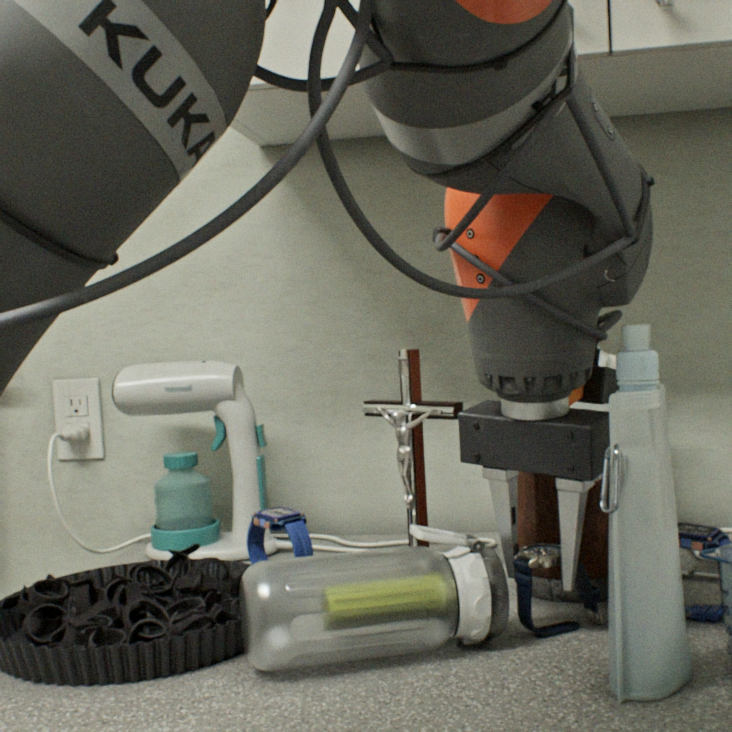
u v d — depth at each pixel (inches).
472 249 28.58
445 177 23.75
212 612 33.92
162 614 33.12
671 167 46.31
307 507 50.16
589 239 27.32
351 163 48.57
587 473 29.40
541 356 28.77
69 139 14.05
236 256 49.79
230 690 29.14
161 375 45.01
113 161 14.60
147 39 14.09
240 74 15.70
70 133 14.01
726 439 46.81
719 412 46.77
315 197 48.96
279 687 29.17
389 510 49.52
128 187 15.15
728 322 46.42
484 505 48.78
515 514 32.65
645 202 26.48
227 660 31.77
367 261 48.80
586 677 28.65
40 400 51.94
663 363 47.00
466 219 23.87
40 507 52.38
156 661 30.34
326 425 49.70
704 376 46.76
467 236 28.58
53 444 48.43
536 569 36.29
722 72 38.66
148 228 50.38
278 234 49.38
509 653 31.00
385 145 48.26
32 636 33.87
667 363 46.97
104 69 13.88
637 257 27.31
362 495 49.68
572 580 31.63
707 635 31.67
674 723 25.21
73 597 38.83
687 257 46.49
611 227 25.95
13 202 14.61
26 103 13.64
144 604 33.39
